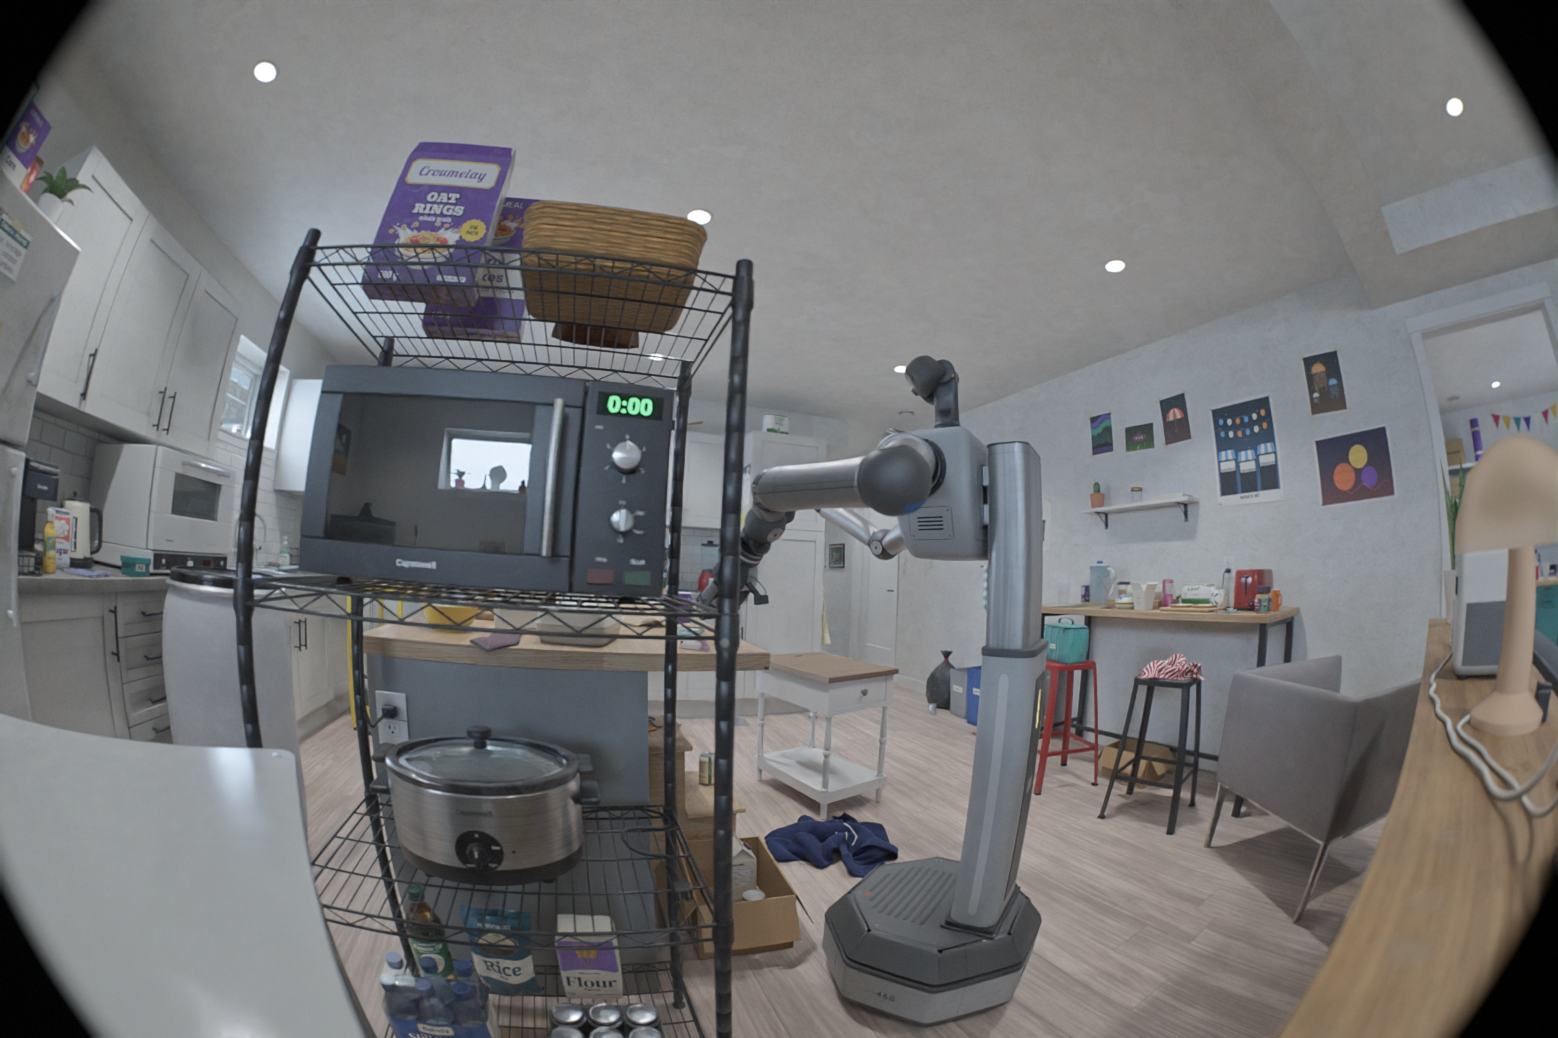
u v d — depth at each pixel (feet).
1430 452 3.383
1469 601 0.767
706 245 7.190
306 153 3.729
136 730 2.267
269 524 7.773
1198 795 5.919
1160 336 8.393
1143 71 3.010
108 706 1.899
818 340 10.508
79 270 1.333
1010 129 4.367
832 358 11.417
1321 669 4.179
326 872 3.415
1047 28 2.916
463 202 2.162
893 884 3.853
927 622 15.708
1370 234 2.843
